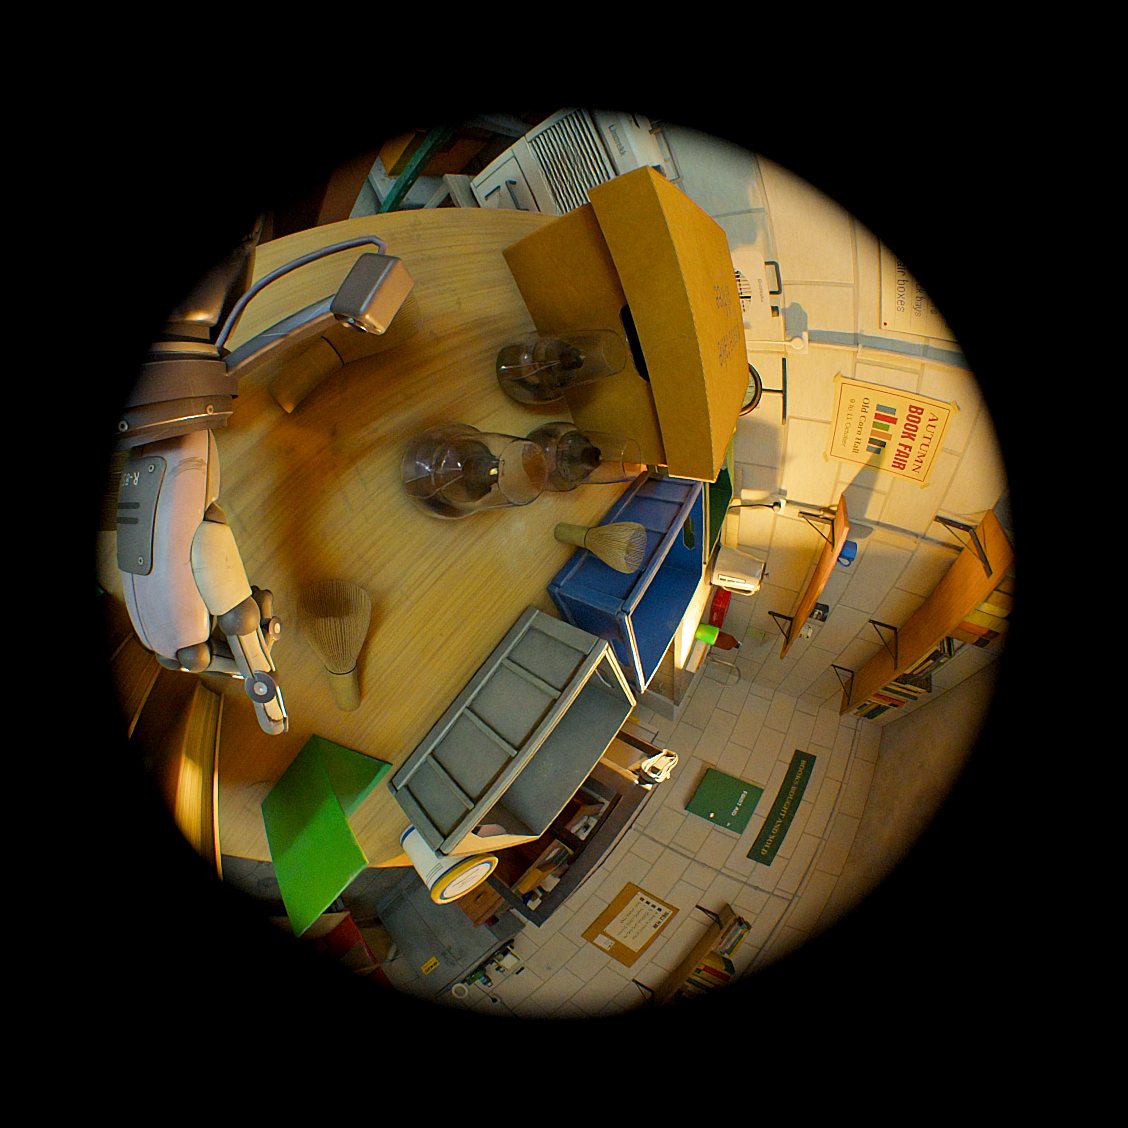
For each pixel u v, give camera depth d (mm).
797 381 622
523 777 426
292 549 160
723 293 244
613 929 998
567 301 220
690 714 2072
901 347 311
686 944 775
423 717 285
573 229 151
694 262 160
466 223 155
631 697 432
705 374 212
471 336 217
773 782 1409
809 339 496
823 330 452
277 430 130
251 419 113
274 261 74
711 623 1461
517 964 871
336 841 110
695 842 1337
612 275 177
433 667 284
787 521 1005
